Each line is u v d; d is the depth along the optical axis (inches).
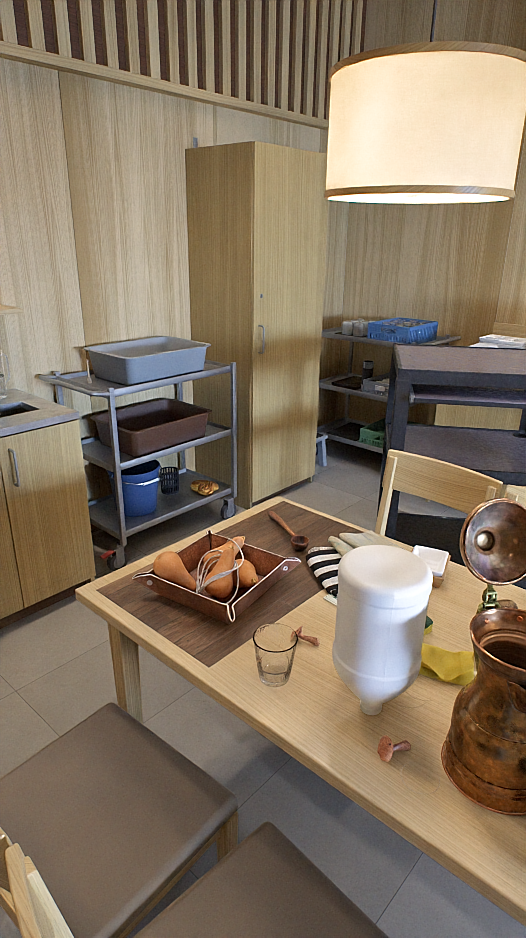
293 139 141.10
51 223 102.74
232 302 121.55
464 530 34.66
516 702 32.57
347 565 37.32
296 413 137.99
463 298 148.99
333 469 160.28
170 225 121.29
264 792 67.32
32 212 99.83
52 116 98.20
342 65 33.59
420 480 81.05
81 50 96.87
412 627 36.20
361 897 56.78
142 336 123.27
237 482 135.82
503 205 136.86
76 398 115.42
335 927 38.55
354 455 170.69
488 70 30.94
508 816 34.13
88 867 41.97
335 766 37.18
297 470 144.38
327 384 164.35
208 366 122.20
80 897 40.08
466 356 96.16
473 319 148.72
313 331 134.69
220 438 135.67
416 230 152.44
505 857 31.87
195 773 49.39
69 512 95.56
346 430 169.77
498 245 139.96
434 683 44.20
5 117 92.90
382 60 31.57
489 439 103.76
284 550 62.40
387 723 40.51
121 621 50.75
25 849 43.13
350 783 36.05
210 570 56.20
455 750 35.90
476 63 30.65
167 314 126.64
